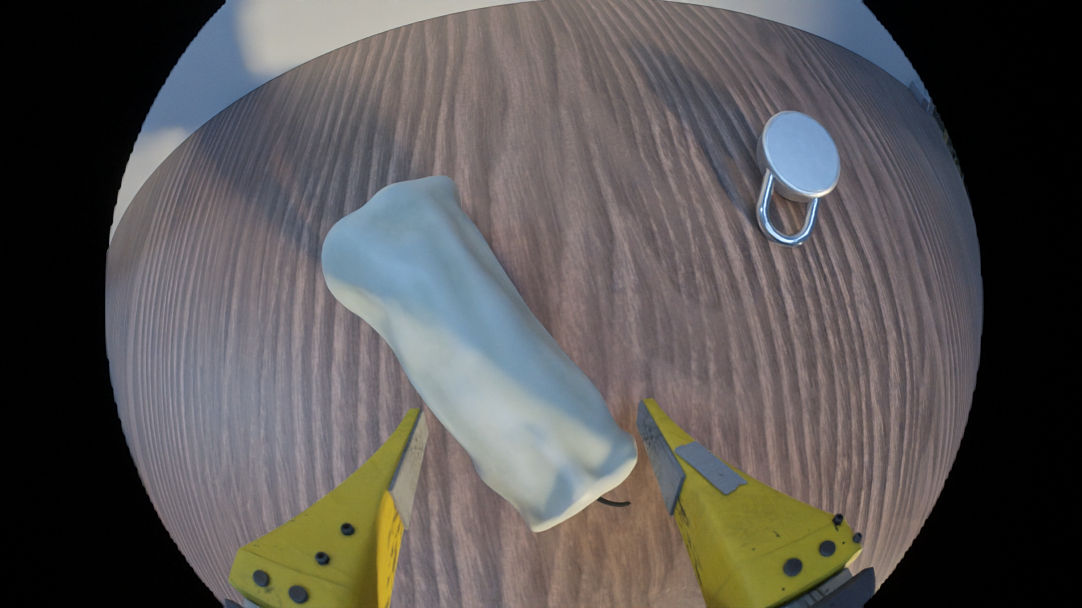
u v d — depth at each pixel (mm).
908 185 182
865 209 172
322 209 177
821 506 123
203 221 183
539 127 188
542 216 170
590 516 130
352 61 222
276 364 151
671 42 217
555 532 128
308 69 227
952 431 116
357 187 180
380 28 230
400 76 209
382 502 73
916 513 103
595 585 120
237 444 137
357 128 195
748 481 74
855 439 131
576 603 117
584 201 172
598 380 147
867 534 111
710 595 57
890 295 154
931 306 150
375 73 213
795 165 149
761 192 160
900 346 144
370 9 208
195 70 155
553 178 177
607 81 200
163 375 147
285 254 169
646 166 178
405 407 145
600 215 170
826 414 137
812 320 151
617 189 174
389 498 76
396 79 208
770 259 162
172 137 207
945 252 163
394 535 74
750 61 214
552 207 171
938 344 141
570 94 196
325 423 142
